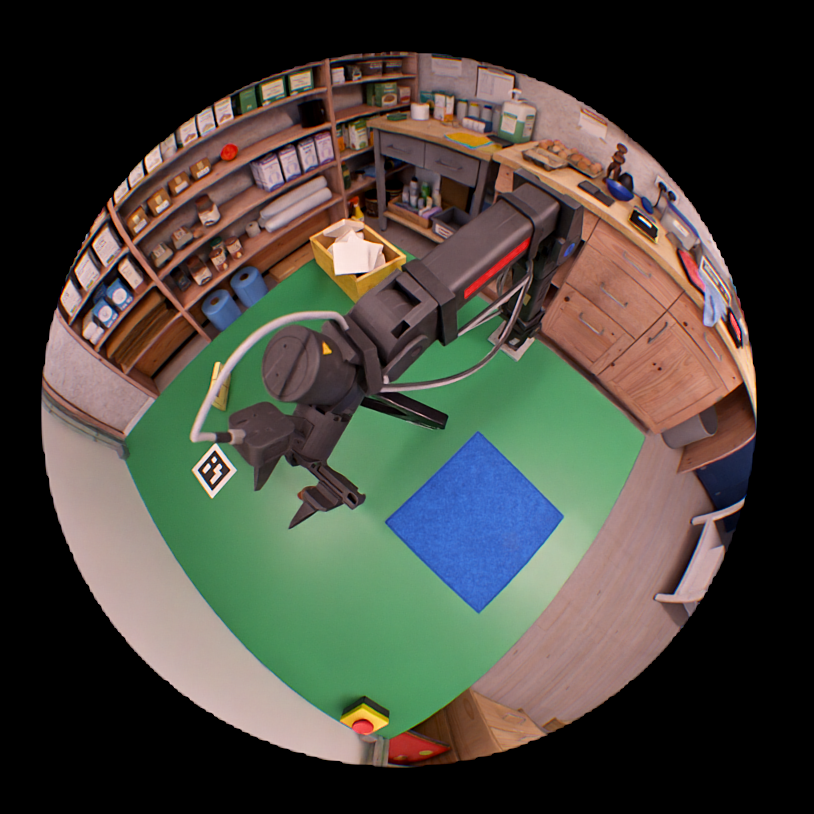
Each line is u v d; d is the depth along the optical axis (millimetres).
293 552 529
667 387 1048
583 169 836
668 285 749
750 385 516
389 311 260
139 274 922
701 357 787
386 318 259
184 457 592
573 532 532
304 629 473
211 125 622
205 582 496
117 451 566
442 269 259
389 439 607
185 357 1584
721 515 862
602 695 794
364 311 268
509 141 1002
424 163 1234
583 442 599
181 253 1057
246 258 1373
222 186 1108
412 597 500
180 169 822
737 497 852
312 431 290
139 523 476
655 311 876
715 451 978
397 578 513
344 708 403
